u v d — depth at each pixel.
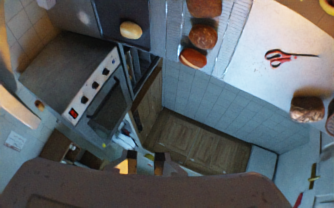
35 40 0.864
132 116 1.661
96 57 0.858
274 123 2.073
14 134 0.910
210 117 2.774
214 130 3.005
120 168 0.132
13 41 0.689
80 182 0.089
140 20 0.630
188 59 0.611
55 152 1.275
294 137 2.064
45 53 0.891
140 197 0.088
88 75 0.795
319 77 0.420
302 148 2.037
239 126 2.582
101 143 1.188
